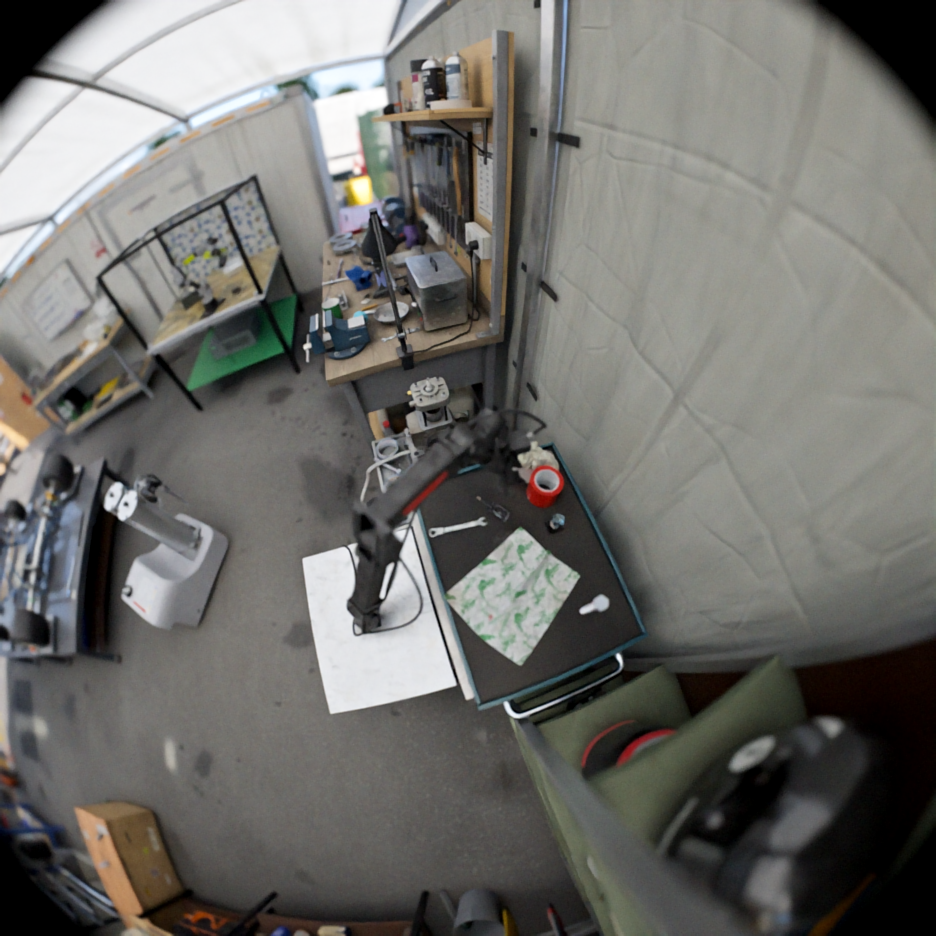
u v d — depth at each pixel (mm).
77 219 1057
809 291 243
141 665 1307
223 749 1134
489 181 792
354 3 535
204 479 1981
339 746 1212
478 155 772
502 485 752
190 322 1743
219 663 1381
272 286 2737
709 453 540
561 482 859
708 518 564
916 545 148
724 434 491
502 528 883
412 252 1568
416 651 799
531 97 509
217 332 2282
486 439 679
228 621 1505
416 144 1234
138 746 1023
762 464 408
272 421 2204
